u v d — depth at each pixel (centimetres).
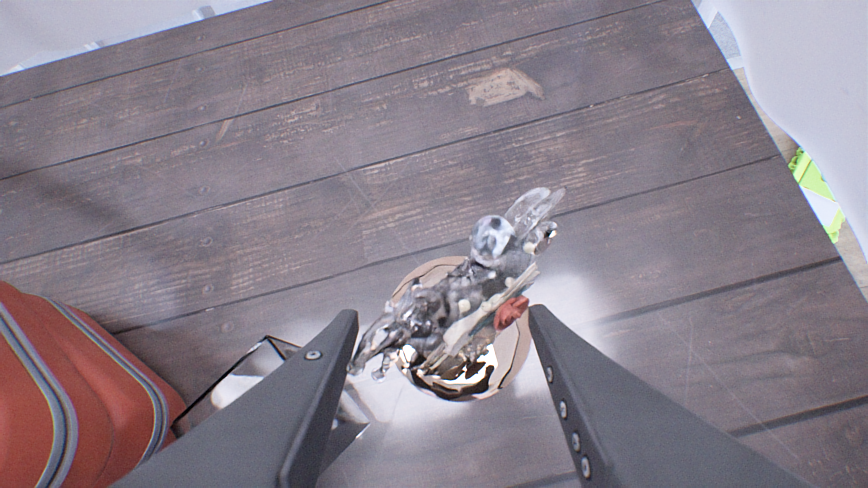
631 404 9.3
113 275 43.0
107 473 30.0
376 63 48.3
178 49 52.0
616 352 36.0
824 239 37.3
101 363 33.1
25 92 52.2
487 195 41.8
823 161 38.7
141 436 31.6
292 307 40.1
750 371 34.6
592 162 41.8
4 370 24.8
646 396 9.5
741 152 40.6
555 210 40.6
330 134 45.9
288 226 42.8
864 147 34.6
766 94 40.9
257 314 40.2
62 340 33.1
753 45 41.8
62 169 47.9
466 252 40.1
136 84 50.8
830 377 33.9
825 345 34.6
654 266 38.0
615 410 9.1
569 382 10.2
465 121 44.7
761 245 37.7
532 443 34.5
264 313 40.2
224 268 42.1
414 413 36.1
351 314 14.1
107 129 49.1
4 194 47.6
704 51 44.6
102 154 48.0
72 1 49.1
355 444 35.7
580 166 41.8
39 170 48.2
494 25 48.4
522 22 48.1
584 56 45.9
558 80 45.2
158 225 44.4
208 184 45.4
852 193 36.5
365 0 51.5
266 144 46.3
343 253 41.3
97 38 53.5
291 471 7.9
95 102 50.6
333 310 39.6
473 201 41.7
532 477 33.7
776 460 32.4
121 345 38.6
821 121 37.4
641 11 47.0
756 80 41.7
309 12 51.8
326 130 46.1
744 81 136.7
